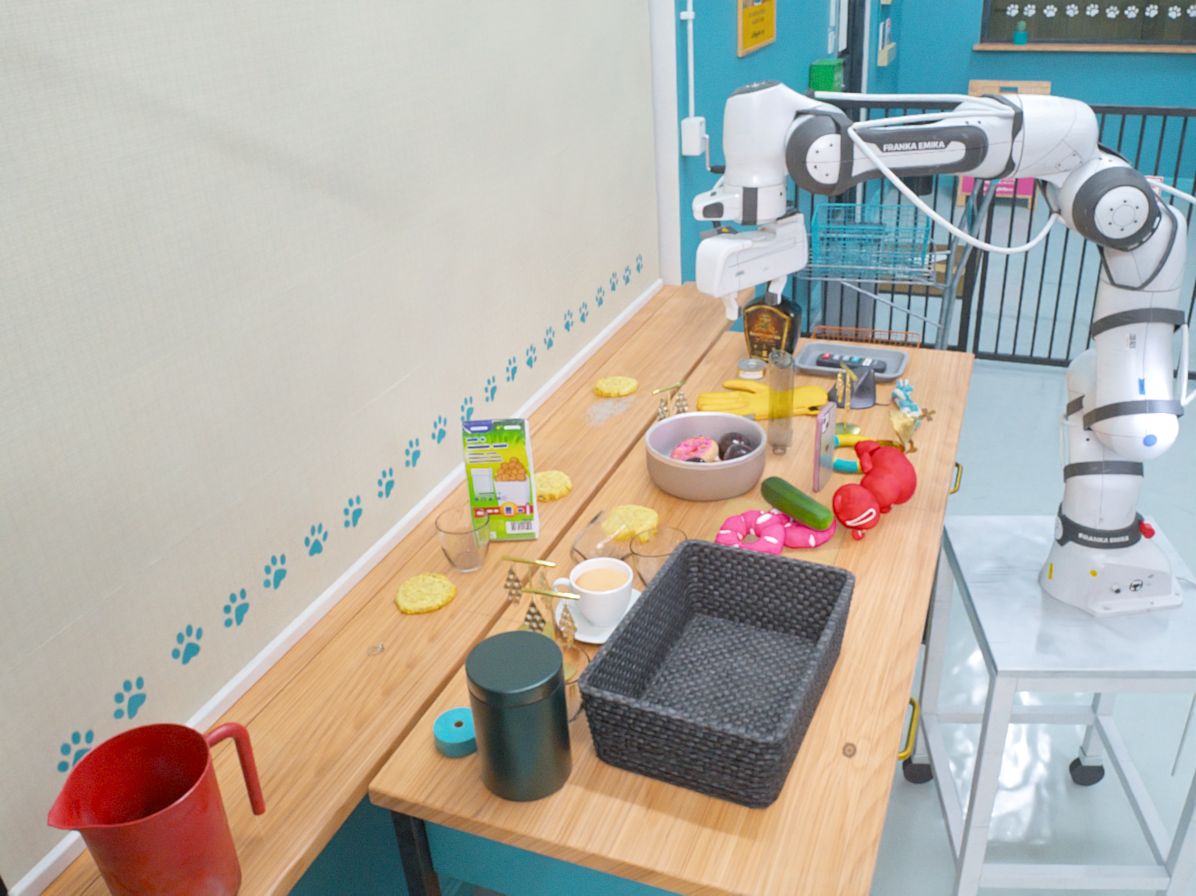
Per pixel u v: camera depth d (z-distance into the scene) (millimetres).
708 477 1692
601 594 1386
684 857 1079
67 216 1024
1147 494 3168
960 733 2293
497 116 1839
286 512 1415
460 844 1237
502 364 1975
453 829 1229
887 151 1280
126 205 1093
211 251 1223
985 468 3377
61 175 1010
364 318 1534
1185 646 1512
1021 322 4547
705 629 1420
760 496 1752
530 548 1652
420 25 1576
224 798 1194
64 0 985
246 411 1315
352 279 1493
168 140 1138
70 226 1029
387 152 1537
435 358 1739
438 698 1331
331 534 1521
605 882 1165
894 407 2036
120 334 1109
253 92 1255
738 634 1405
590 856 1097
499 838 1143
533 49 1935
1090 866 1702
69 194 1023
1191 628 1549
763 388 2086
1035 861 1964
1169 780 2122
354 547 1582
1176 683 1480
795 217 1497
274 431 1373
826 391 2122
